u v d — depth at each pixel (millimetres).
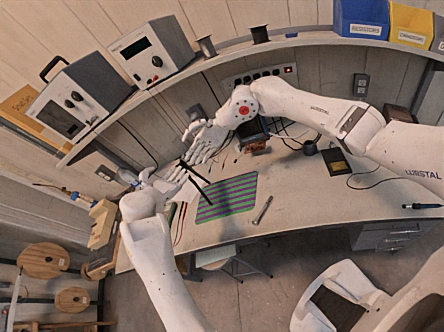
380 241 871
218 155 607
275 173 576
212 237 525
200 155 365
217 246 536
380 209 549
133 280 1269
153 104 301
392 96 541
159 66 142
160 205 262
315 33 222
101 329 1086
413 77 421
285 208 545
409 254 1356
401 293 155
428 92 485
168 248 236
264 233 528
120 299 1215
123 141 355
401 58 342
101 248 515
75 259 824
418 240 1382
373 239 831
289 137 604
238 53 198
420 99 510
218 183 567
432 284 108
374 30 181
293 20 205
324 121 245
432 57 229
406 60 347
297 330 874
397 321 132
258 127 550
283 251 1346
